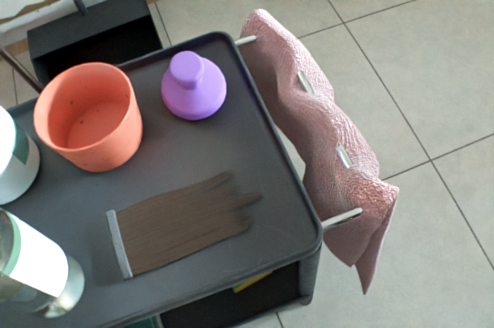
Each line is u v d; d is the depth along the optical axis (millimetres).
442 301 673
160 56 525
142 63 524
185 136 487
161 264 426
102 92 496
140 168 475
